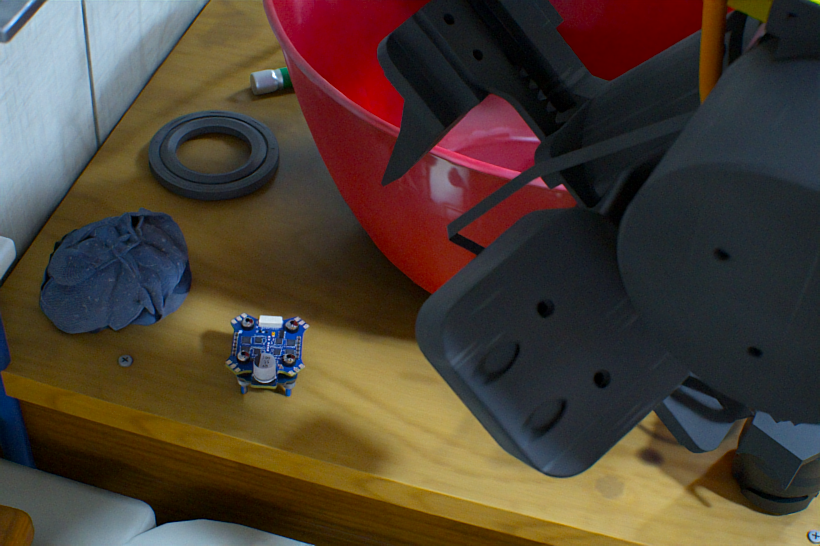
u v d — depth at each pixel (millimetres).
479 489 517
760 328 213
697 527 511
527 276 252
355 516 554
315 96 482
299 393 546
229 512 580
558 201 442
